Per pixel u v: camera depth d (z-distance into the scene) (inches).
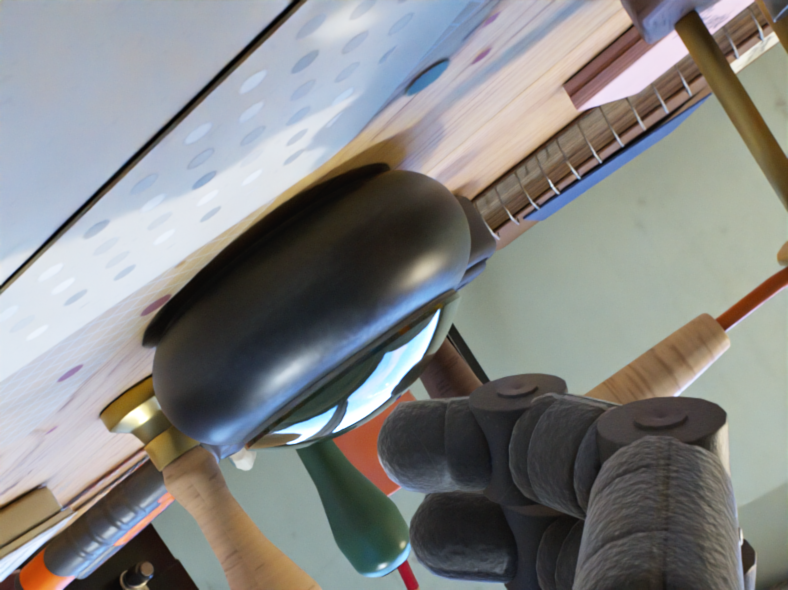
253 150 5.35
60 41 3.08
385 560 13.16
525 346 24.78
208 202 5.70
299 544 29.54
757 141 8.09
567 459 5.23
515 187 14.91
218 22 3.68
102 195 4.44
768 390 22.81
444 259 8.06
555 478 5.32
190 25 3.55
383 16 4.75
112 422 10.59
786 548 23.83
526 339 24.71
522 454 5.52
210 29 3.69
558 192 14.71
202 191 5.41
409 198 7.87
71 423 10.12
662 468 4.43
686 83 13.58
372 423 20.82
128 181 4.48
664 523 3.98
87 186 4.30
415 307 8.03
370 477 20.88
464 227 8.45
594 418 5.25
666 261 22.78
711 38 8.04
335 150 6.63
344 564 29.12
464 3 5.47
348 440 20.85
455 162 10.90
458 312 25.19
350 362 7.91
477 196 15.04
